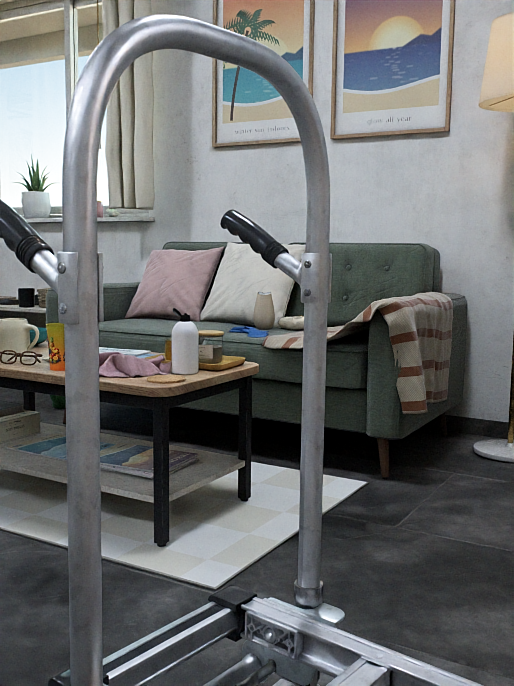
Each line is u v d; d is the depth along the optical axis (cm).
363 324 259.4
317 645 96.4
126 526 205.2
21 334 222.6
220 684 100.8
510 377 306.1
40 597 164.4
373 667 89.0
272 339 265.0
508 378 306.6
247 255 324.1
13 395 386.4
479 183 304.3
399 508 224.0
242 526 206.3
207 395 204.3
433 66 308.3
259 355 266.3
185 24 73.8
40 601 162.5
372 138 325.0
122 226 399.3
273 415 270.1
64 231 67.0
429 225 316.4
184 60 369.0
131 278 399.9
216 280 327.3
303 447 100.3
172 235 383.6
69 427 69.1
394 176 321.8
